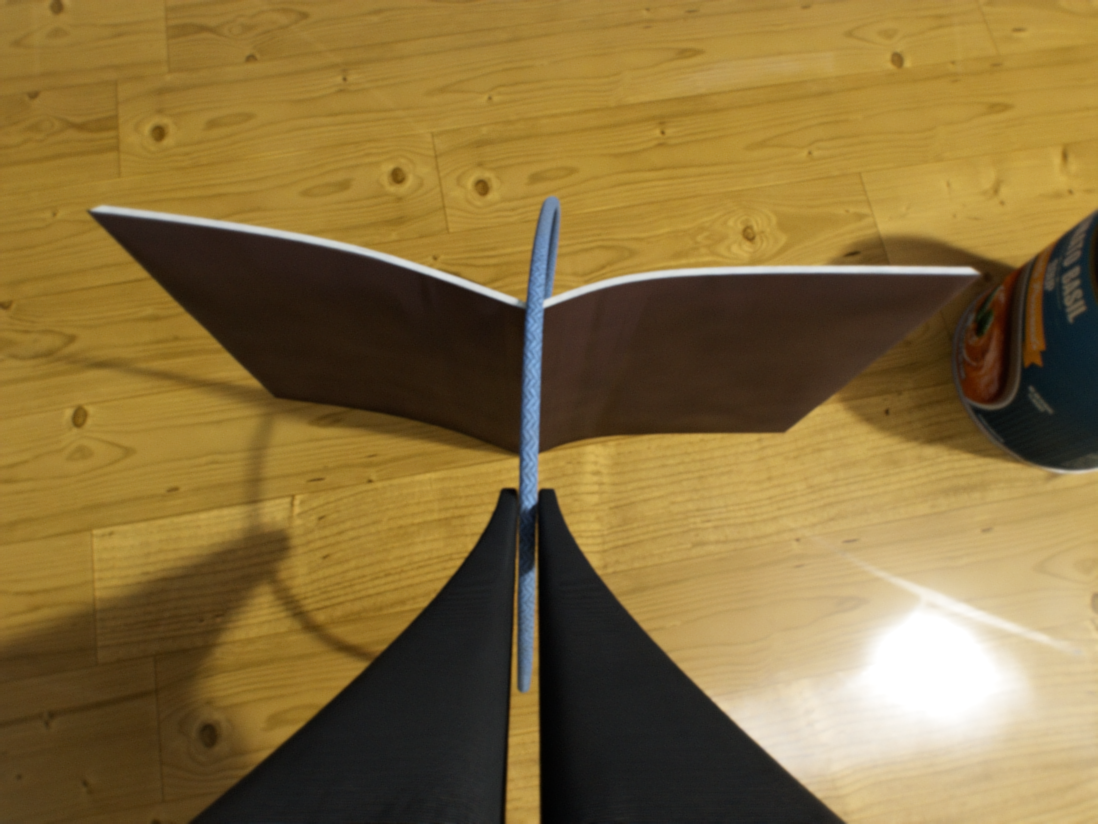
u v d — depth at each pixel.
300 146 0.345
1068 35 0.372
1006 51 0.368
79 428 0.309
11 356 0.316
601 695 0.090
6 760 0.277
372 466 0.308
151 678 0.285
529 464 0.156
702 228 0.339
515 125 0.350
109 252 0.329
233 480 0.305
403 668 0.095
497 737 0.086
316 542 0.300
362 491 0.305
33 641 0.288
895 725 0.288
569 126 0.351
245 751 0.280
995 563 0.304
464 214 0.338
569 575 0.122
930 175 0.349
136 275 0.327
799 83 0.360
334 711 0.086
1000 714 0.290
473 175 0.343
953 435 0.318
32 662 0.286
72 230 0.331
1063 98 0.362
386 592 0.296
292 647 0.290
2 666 0.285
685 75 0.359
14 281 0.325
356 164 0.343
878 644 0.295
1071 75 0.366
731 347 0.221
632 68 0.360
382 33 0.361
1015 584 0.303
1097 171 0.352
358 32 0.361
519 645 0.178
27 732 0.279
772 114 0.355
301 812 0.071
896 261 0.337
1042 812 0.281
